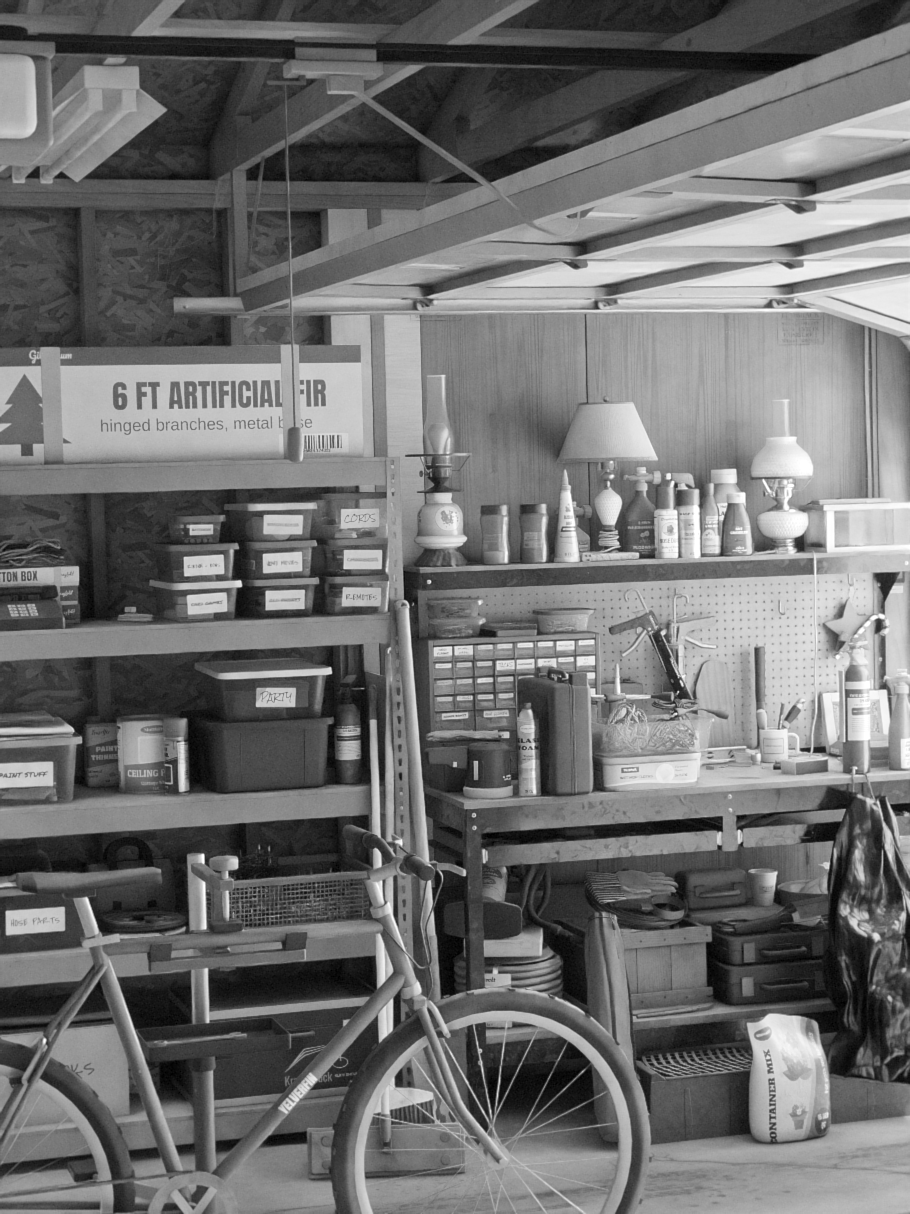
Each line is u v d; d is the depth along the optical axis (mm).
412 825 6632
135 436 6381
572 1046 6636
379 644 7053
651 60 4325
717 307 7061
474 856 6527
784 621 7353
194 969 4945
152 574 6936
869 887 6677
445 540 6879
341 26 5099
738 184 4359
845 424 7453
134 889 6682
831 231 5335
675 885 6987
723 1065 6631
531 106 6131
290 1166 6358
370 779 6717
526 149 7199
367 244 5326
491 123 6439
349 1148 4751
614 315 7217
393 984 4767
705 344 7306
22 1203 4634
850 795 6846
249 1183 6215
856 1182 6090
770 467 7174
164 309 6911
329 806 6533
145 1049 4777
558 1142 6520
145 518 6923
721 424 7333
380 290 6645
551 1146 6483
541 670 6812
